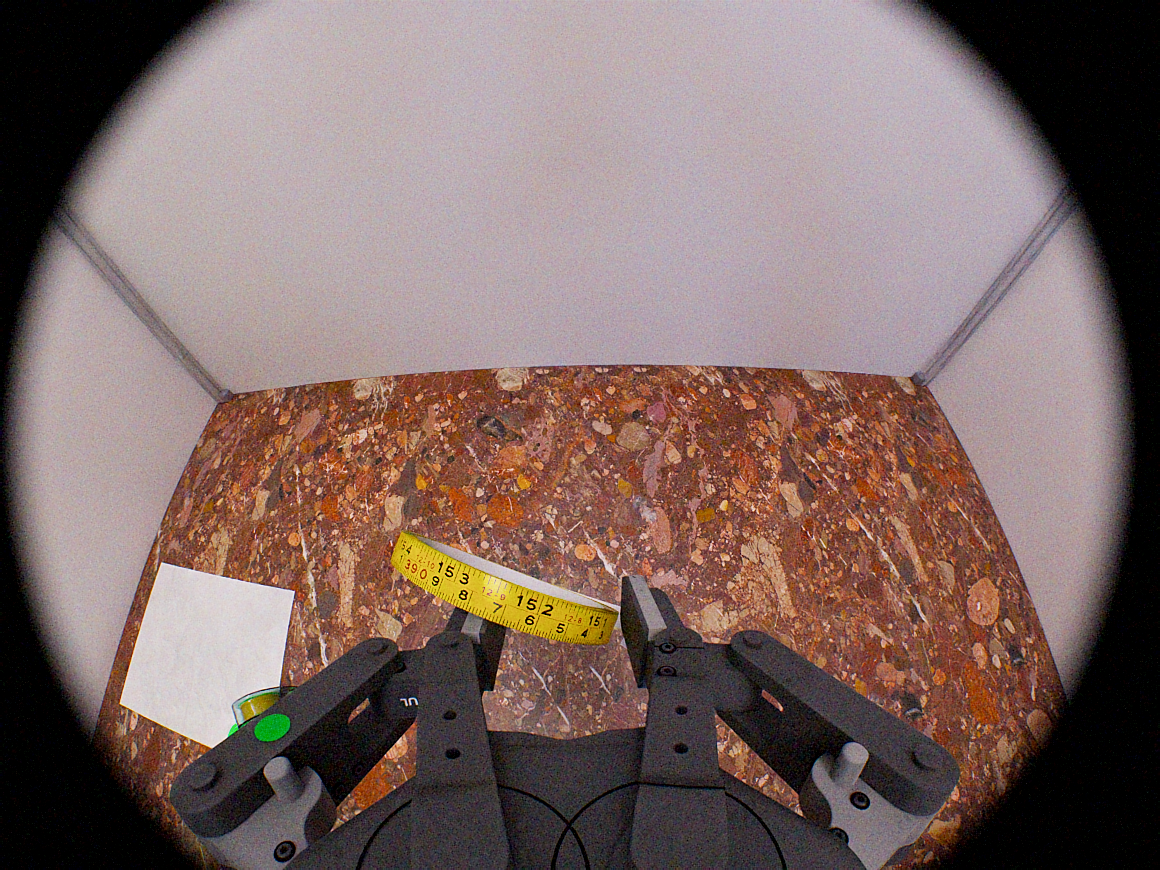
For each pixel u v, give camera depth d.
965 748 0.211
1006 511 0.345
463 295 0.418
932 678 0.263
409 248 0.357
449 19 0.174
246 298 0.372
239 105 0.190
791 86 0.208
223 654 0.293
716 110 0.239
